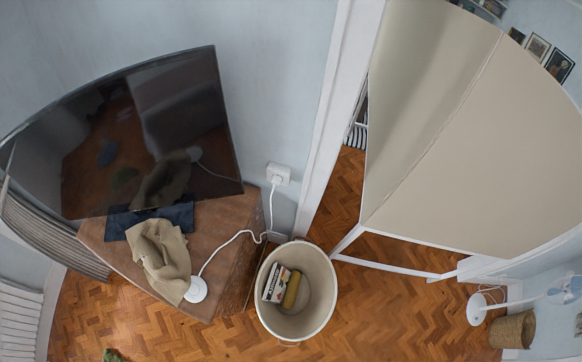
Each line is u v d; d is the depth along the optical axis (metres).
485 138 0.298
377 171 0.719
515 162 0.298
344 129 0.498
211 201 0.800
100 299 1.095
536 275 0.958
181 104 0.374
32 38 0.284
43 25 0.260
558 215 0.321
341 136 0.520
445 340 1.111
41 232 0.593
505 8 1.281
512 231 0.491
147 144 0.431
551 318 0.555
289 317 1.111
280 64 0.410
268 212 1.112
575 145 0.160
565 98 0.127
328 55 0.345
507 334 0.834
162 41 0.395
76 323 0.904
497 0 1.253
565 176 0.225
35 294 0.653
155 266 0.580
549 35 0.667
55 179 0.388
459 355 1.012
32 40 0.291
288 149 0.645
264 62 0.414
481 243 0.625
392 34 0.813
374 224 0.725
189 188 0.630
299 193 0.853
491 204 0.434
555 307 0.566
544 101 0.167
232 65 0.436
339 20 0.280
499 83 0.205
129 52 0.429
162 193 0.616
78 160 0.379
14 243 0.565
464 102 0.266
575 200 0.238
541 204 0.336
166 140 0.441
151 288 0.596
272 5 0.298
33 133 0.240
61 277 1.049
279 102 0.501
